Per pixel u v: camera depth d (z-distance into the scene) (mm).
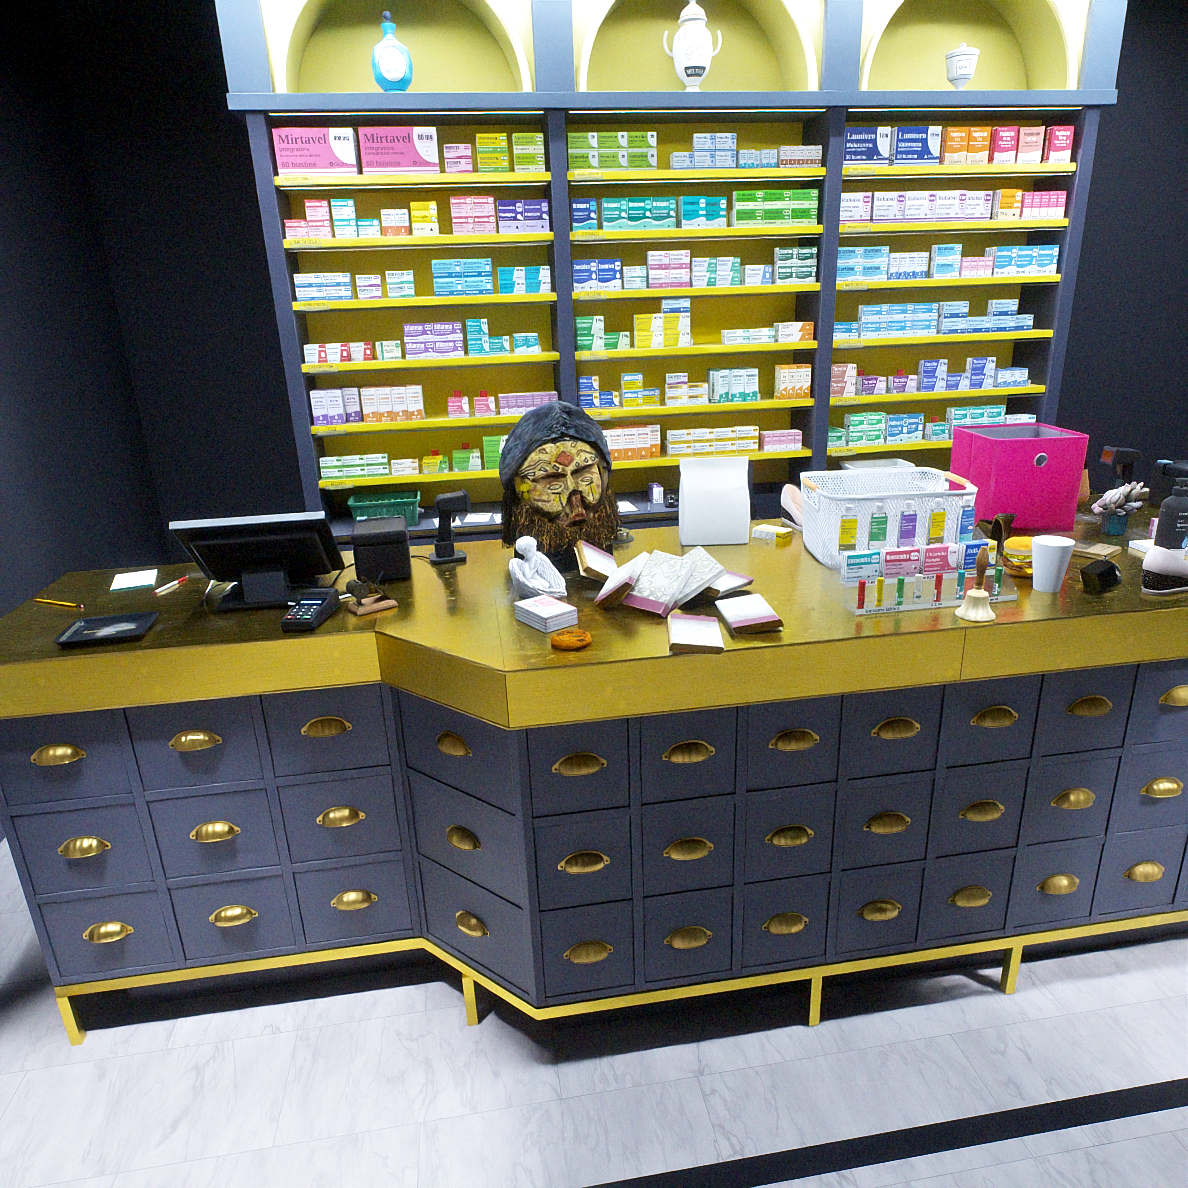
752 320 3911
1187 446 4508
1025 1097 1951
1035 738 1976
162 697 1893
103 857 2035
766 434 3831
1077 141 3618
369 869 2160
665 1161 1838
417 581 2249
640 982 2029
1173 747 2052
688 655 1726
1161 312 4238
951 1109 1930
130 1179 1843
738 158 3450
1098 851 2128
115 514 4326
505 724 1723
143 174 4388
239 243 4559
